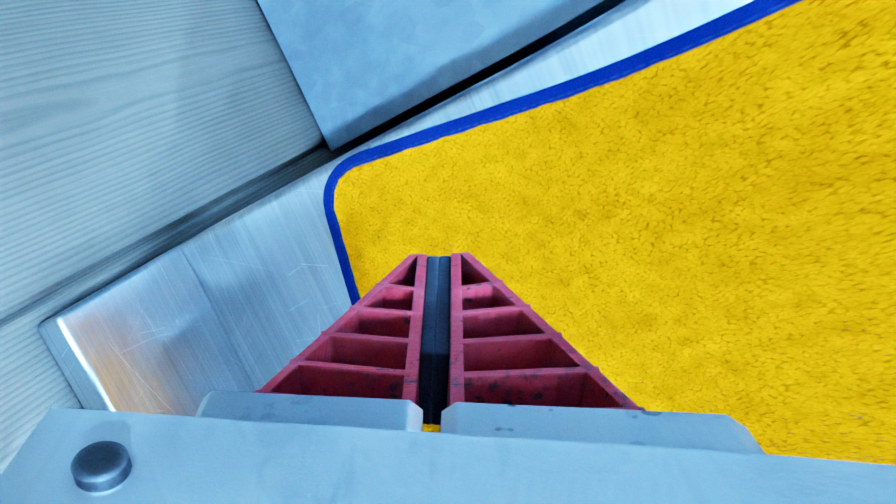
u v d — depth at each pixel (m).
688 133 0.207
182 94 0.416
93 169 0.350
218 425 0.067
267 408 0.082
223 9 0.470
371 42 0.465
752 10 0.194
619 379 0.249
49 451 0.069
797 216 0.205
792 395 0.224
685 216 0.215
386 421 0.076
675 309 0.228
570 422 0.069
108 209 0.351
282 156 0.477
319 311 0.319
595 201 0.228
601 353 0.249
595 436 0.067
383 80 0.473
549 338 0.089
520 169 0.237
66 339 0.289
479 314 0.099
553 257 0.244
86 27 0.372
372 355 0.100
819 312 0.212
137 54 0.396
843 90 0.194
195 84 0.427
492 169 0.243
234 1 0.483
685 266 0.221
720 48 0.198
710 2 0.197
